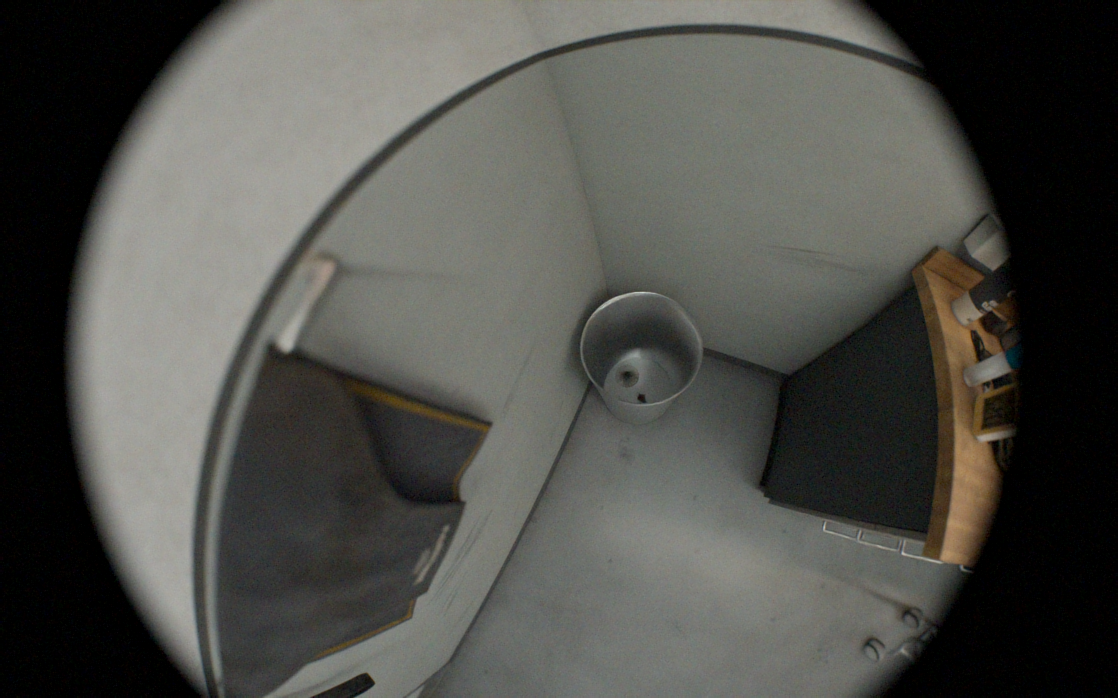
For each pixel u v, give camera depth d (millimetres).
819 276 428
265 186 117
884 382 298
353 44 103
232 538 93
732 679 432
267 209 128
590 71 310
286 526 141
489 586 942
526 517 1058
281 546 136
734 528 785
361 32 99
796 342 682
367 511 232
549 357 749
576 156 529
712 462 943
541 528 1090
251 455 118
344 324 238
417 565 327
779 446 762
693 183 451
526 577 1001
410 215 265
